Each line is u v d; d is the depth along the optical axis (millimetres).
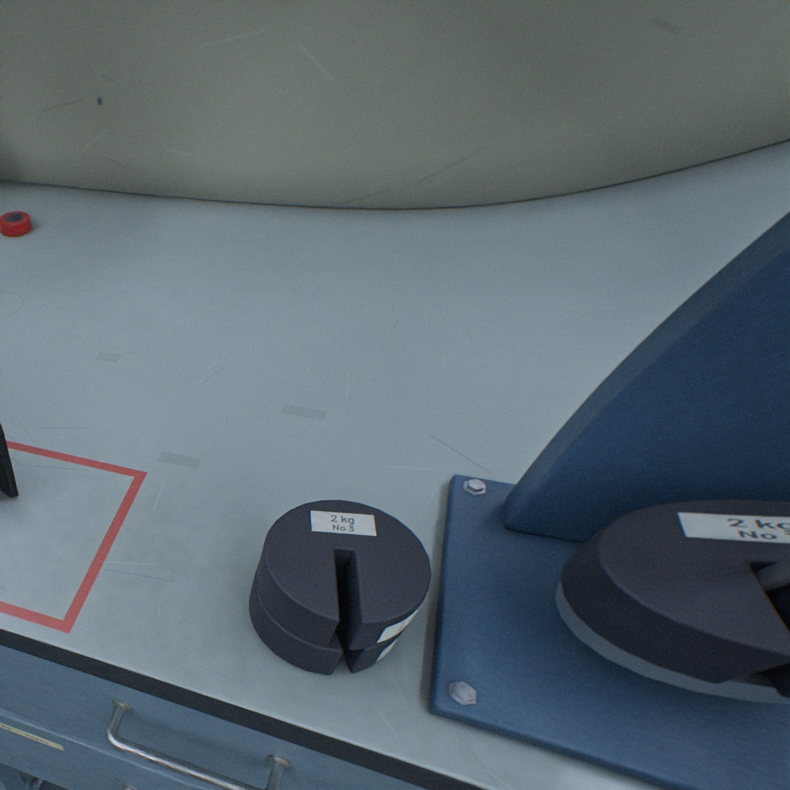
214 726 505
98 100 822
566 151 730
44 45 811
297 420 574
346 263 733
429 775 382
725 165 721
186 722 520
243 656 429
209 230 809
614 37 687
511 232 728
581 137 723
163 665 429
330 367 618
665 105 707
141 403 606
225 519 507
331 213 807
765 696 356
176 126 811
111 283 748
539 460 439
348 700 405
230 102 774
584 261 676
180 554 488
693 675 351
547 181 746
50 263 788
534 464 445
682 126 714
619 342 597
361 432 558
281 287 714
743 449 383
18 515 527
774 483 395
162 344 664
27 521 522
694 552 359
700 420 375
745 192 690
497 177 750
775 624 333
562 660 400
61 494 538
